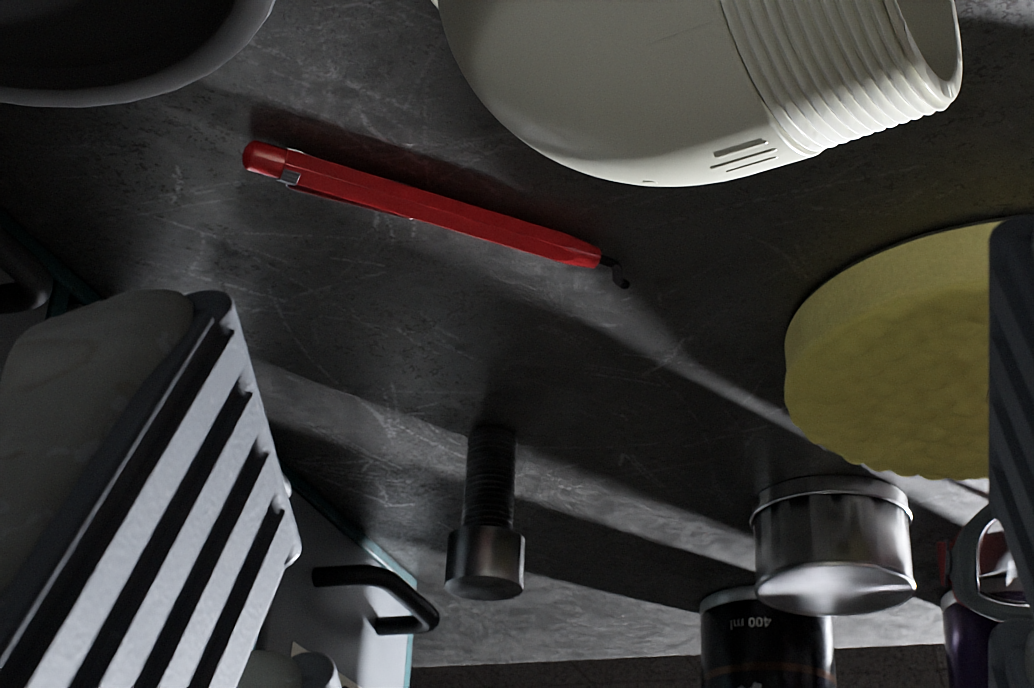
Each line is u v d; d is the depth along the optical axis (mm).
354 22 377
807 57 237
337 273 488
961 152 413
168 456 80
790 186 432
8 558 69
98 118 419
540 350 529
